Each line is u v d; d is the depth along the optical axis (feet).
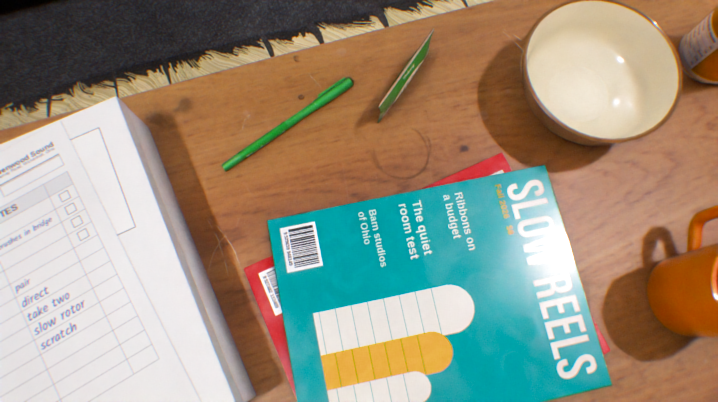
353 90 1.647
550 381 1.400
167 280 1.264
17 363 1.206
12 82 3.134
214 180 1.563
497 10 1.733
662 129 1.632
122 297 1.250
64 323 1.231
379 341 1.420
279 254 1.476
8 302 1.242
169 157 1.580
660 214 1.560
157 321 1.237
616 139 1.405
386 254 1.482
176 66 3.180
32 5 3.275
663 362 1.449
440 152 1.599
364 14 3.295
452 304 1.449
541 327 1.436
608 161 1.601
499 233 1.503
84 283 1.257
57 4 3.280
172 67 3.177
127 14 3.269
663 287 1.398
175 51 3.206
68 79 3.146
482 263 1.480
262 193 1.555
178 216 1.470
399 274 1.468
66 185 1.319
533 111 1.523
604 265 1.517
